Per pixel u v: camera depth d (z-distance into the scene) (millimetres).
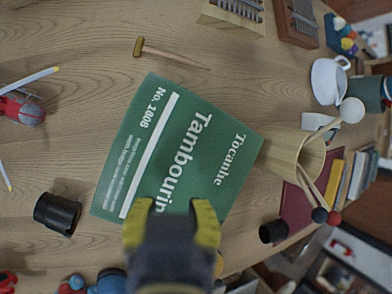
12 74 157
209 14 218
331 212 196
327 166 466
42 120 173
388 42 1088
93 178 238
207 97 280
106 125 232
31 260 209
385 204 1409
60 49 181
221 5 215
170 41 239
